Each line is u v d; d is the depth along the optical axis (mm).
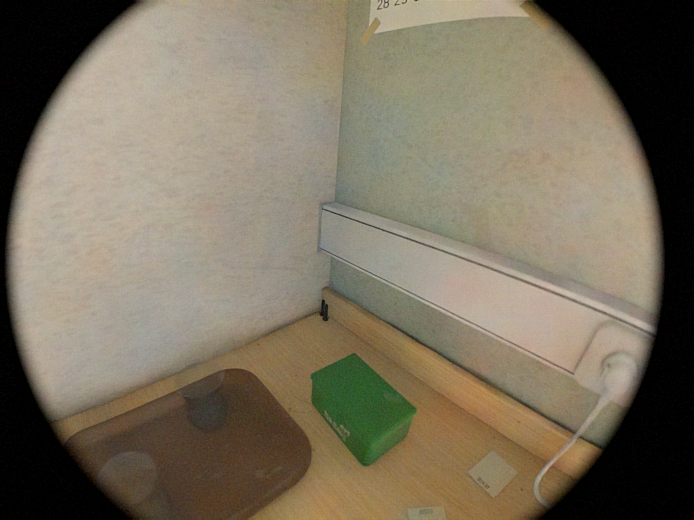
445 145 387
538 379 363
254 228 478
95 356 367
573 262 305
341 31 447
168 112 332
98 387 382
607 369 234
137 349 409
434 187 415
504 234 358
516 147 321
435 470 342
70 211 296
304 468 320
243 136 409
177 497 284
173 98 329
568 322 290
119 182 323
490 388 398
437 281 405
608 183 260
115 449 321
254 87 392
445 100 369
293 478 308
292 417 405
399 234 437
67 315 327
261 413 403
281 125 443
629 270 262
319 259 612
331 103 491
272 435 373
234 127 395
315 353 530
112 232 336
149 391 418
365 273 566
